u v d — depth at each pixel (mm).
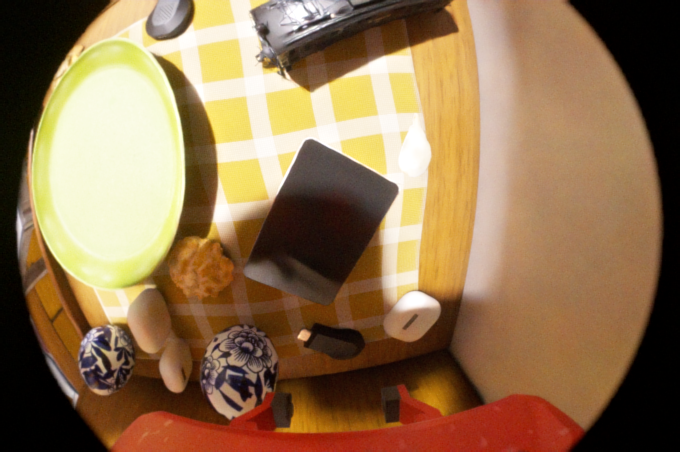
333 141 166
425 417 92
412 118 168
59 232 131
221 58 133
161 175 147
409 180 184
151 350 151
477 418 75
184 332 201
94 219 145
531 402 70
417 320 208
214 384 132
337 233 181
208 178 160
